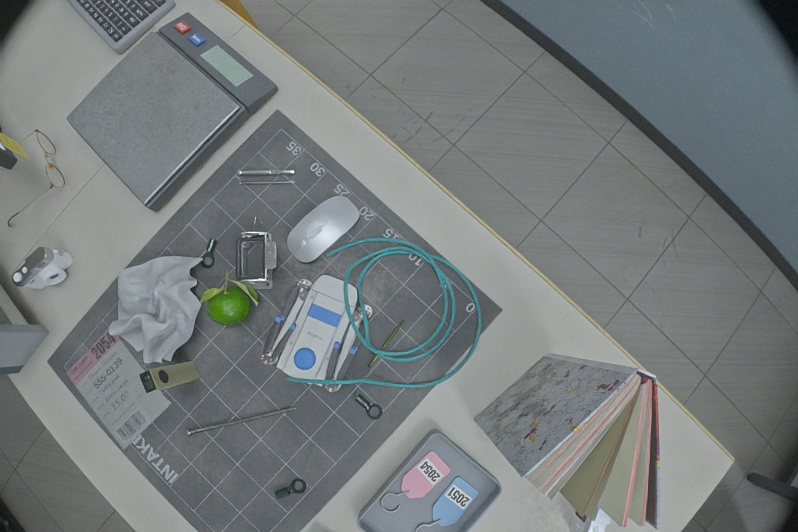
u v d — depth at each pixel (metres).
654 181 1.543
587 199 1.535
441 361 0.561
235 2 1.416
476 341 0.559
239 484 0.543
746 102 1.114
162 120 0.564
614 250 1.513
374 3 1.632
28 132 0.608
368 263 0.570
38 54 0.626
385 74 1.594
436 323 0.567
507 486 0.546
